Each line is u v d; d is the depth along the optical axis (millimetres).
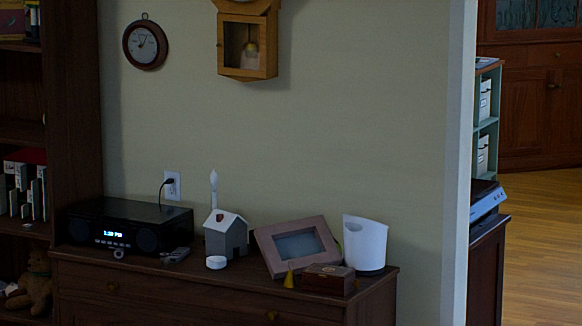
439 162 4939
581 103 9615
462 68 4818
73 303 5245
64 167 5318
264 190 5280
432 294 5075
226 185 5349
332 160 5123
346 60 5002
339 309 4746
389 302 5050
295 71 5102
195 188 5414
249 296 4893
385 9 4890
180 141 5392
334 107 5068
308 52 5061
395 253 5101
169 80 5348
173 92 5353
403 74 4919
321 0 4989
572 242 8051
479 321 5614
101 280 5161
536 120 9543
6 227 5433
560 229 8298
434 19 4819
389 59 4928
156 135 5434
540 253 7848
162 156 5445
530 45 9382
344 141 5083
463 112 4881
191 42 5265
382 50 4932
